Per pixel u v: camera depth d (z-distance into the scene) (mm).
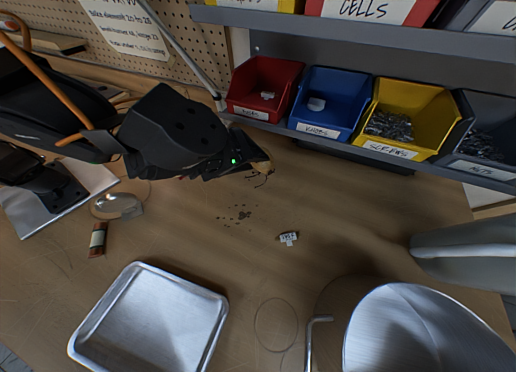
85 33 545
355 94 386
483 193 520
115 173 441
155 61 535
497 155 290
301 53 370
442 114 289
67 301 278
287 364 240
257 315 272
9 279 295
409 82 326
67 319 264
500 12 144
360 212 387
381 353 245
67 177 401
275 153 498
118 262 314
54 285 291
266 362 241
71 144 132
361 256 330
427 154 278
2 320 262
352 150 324
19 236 331
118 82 693
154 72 578
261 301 283
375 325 264
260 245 338
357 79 358
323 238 349
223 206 389
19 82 133
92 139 129
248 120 362
